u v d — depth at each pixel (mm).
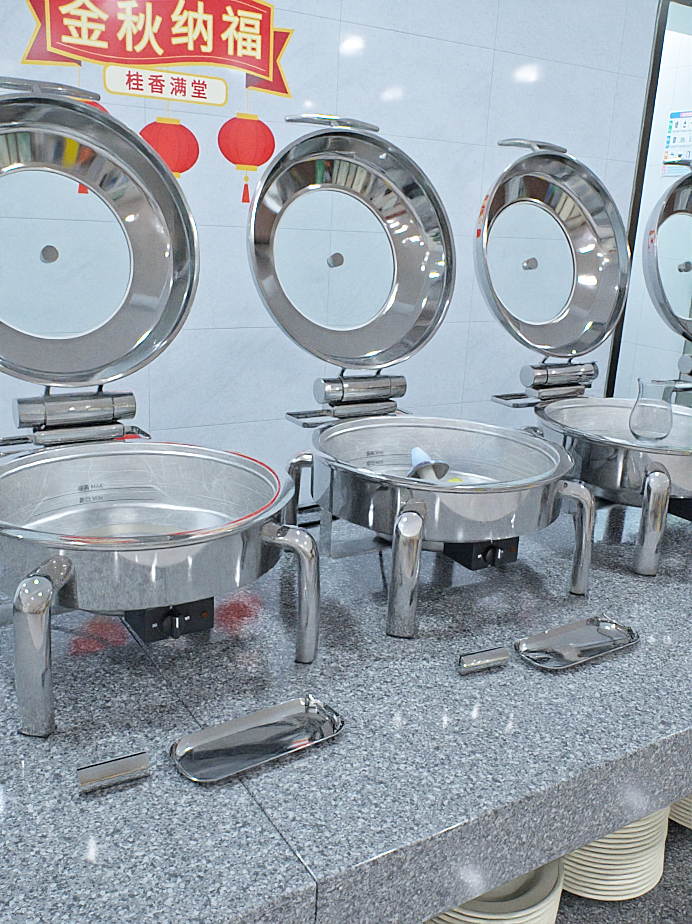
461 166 2878
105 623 1189
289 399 2770
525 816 884
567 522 1691
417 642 1182
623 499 1586
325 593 1319
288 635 1183
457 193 2899
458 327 3057
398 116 2701
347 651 1148
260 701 1021
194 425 2618
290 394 2767
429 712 1016
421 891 828
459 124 2829
